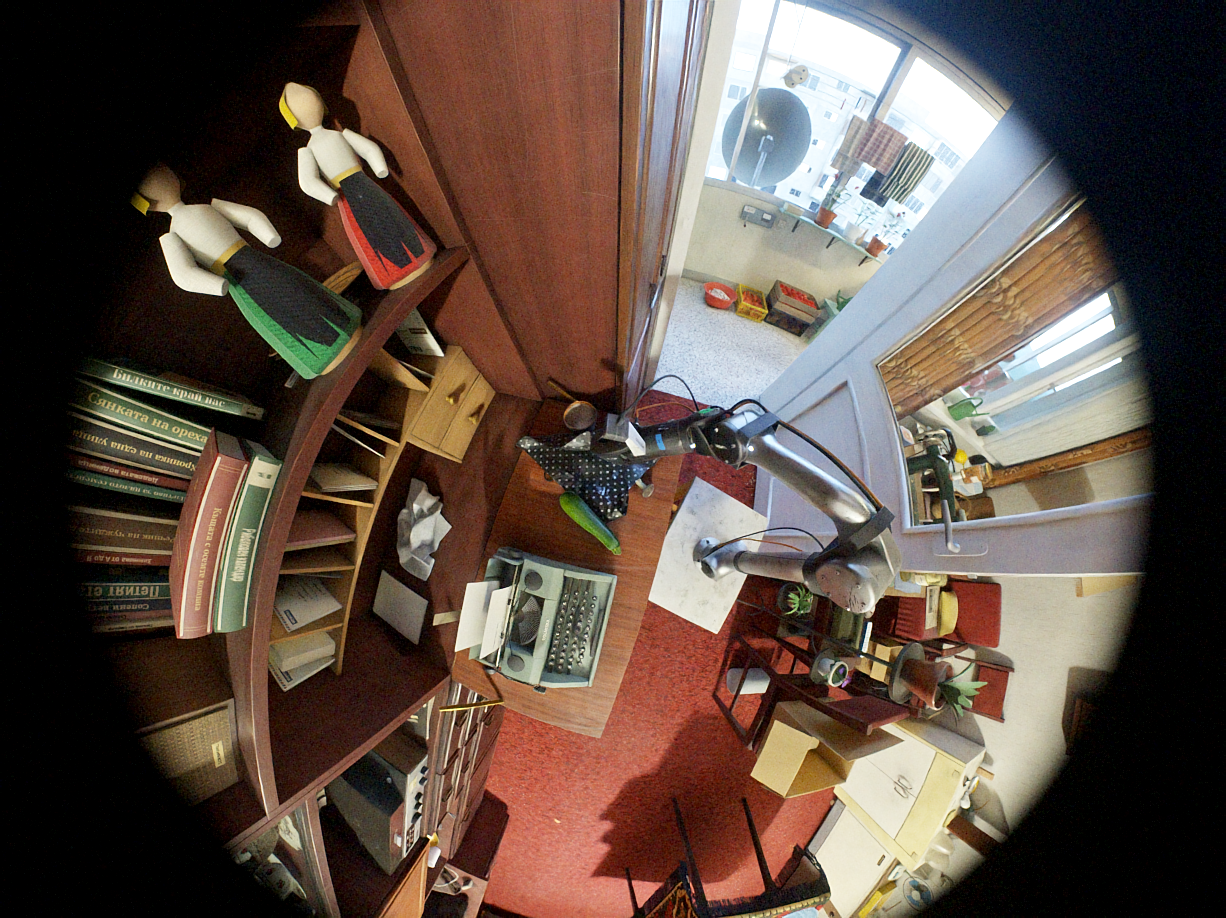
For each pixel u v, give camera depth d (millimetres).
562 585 449
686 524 604
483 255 238
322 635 220
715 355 1660
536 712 373
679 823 472
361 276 184
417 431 404
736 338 1739
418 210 152
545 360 471
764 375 1606
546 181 142
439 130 77
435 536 510
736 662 974
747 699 882
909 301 367
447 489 555
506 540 515
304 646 172
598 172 130
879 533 125
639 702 918
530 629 401
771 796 555
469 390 533
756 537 586
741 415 270
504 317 352
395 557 489
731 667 966
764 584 1120
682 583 553
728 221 1341
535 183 144
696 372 1596
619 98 65
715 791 637
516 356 450
